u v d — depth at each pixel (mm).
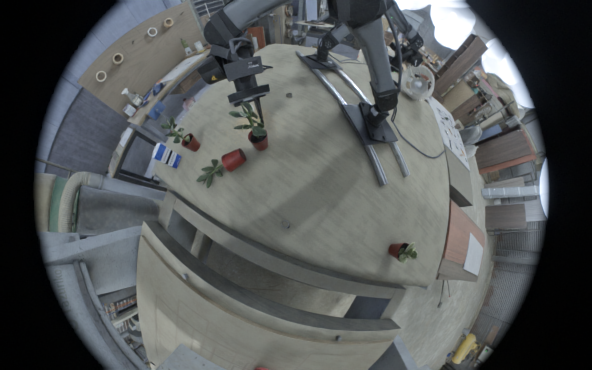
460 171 896
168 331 191
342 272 296
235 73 138
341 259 290
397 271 274
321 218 313
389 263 282
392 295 333
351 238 302
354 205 319
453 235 579
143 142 1450
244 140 358
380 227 306
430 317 755
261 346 219
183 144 312
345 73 455
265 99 397
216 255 1101
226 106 395
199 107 403
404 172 332
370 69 169
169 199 418
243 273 1071
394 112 311
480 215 1105
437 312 753
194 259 354
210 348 197
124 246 230
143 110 525
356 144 358
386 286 351
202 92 1631
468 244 533
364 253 292
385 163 346
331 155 348
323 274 370
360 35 95
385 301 348
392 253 267
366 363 172
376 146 359
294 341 227
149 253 273
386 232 302
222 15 63
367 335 232
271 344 223
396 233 300
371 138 326
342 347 213
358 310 454
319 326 262
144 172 1305
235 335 227
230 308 267
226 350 203
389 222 308
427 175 342
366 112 347
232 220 312
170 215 405
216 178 334
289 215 315
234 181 332
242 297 302
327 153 349
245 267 1086
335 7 65
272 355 208
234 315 253
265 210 317
